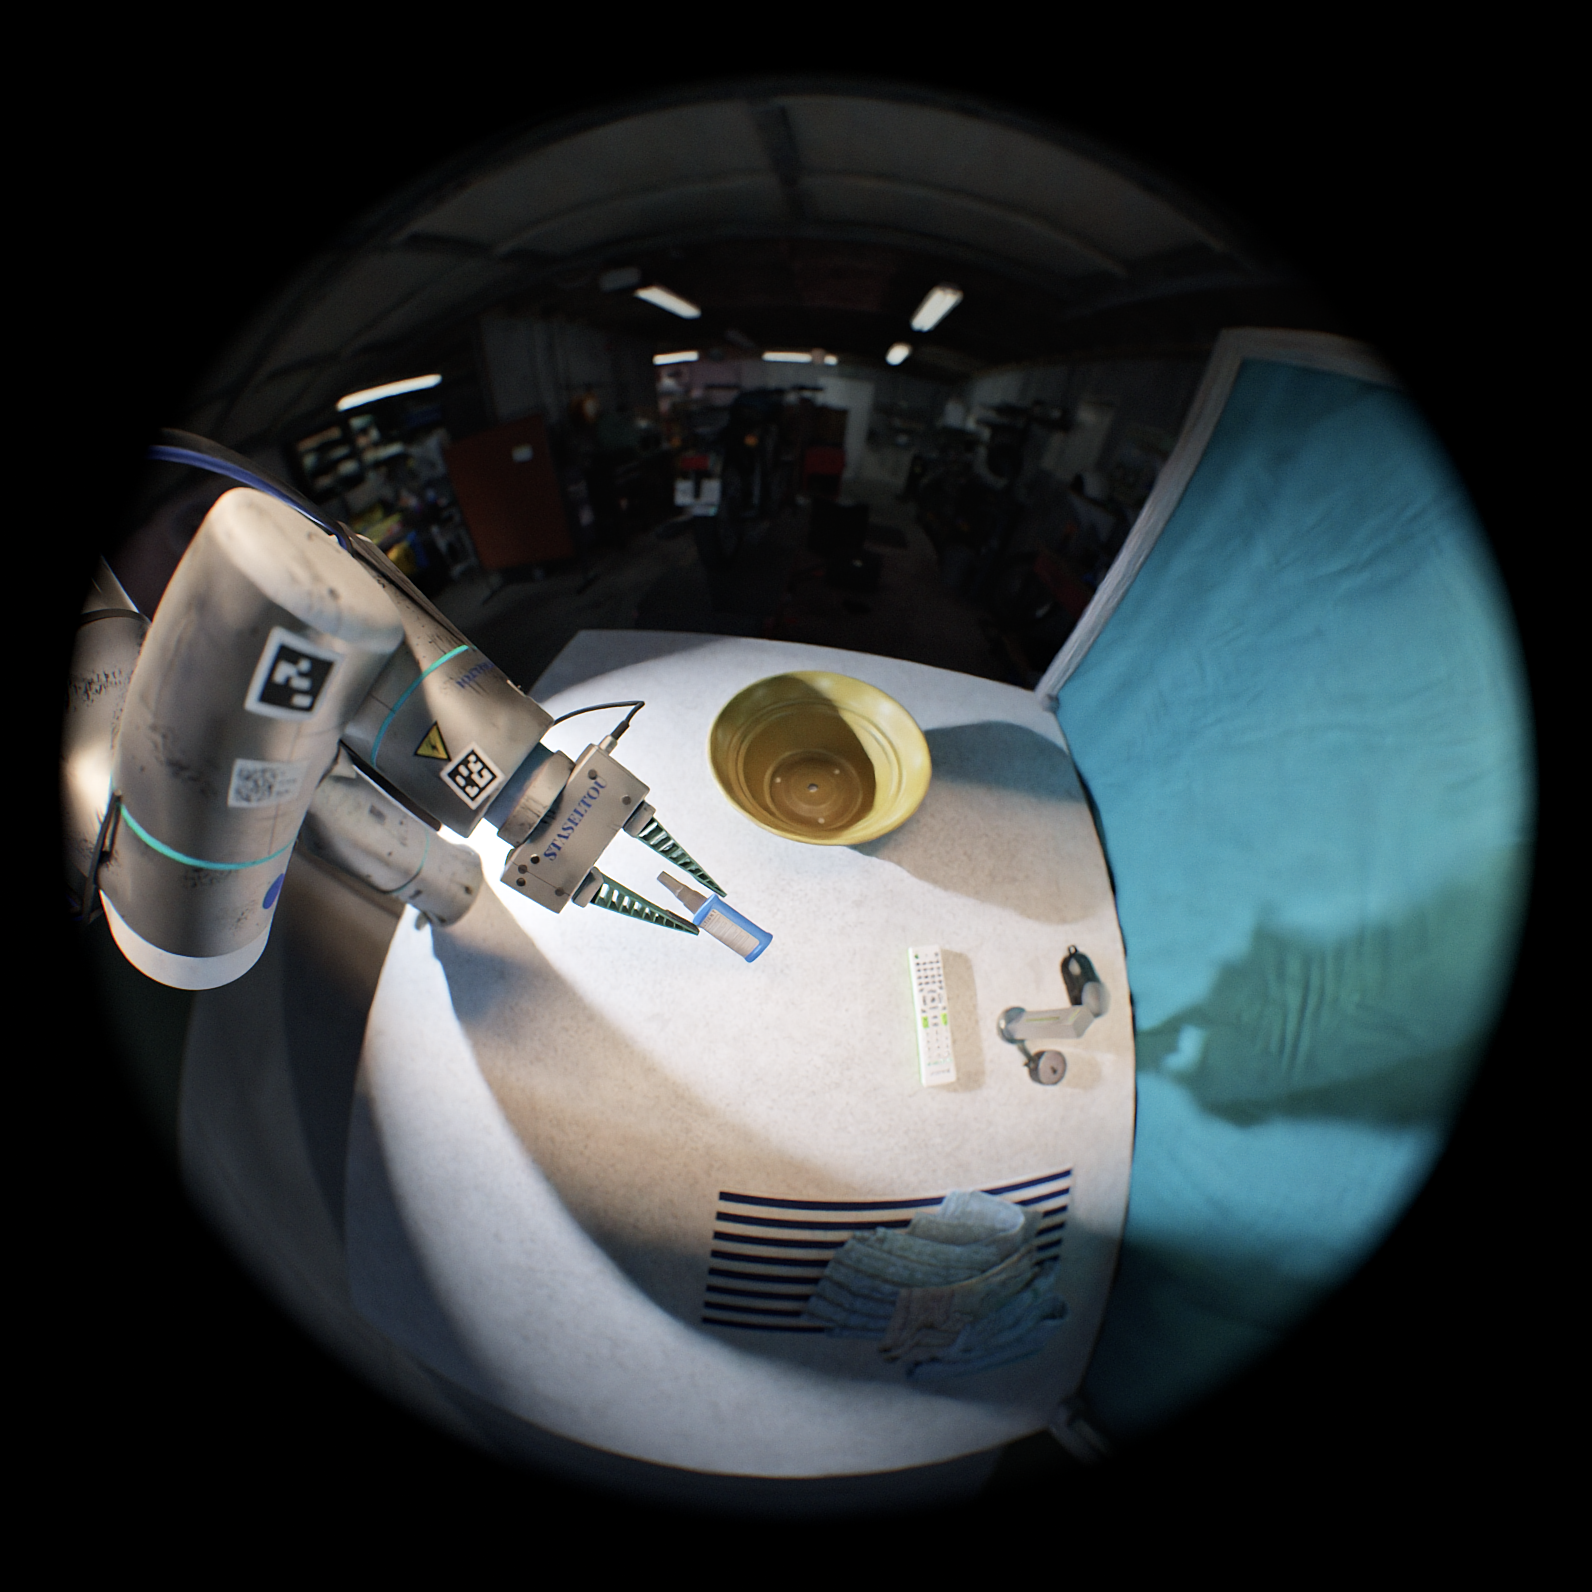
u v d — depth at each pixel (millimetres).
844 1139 335
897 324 1870
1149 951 426
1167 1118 261
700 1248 234
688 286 1181
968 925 503
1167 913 409
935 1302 156
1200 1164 167
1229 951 274
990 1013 430
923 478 4825
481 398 1173
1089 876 559
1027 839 594
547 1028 370
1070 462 1749
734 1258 228
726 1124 338
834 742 636
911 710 747
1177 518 353
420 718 122
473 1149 246
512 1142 270
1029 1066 380
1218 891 321
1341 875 136
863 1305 173
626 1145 304
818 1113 354
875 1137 337
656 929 468
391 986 338
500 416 1375
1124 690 563
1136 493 1235
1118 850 552
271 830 54
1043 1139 319
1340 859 141
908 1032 416
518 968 407
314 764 70
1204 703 371
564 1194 246
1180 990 342
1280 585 197
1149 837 480
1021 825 610
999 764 687
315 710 60
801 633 2253
